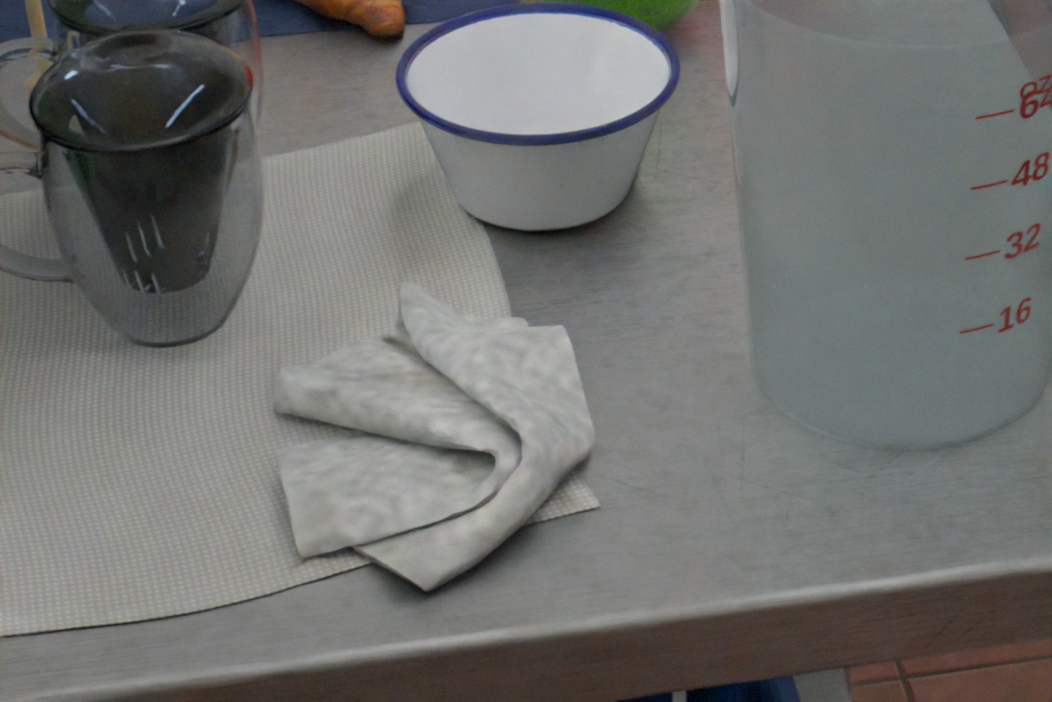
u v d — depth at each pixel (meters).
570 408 0.935
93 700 0.823
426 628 0.852
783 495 0.920
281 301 1.024
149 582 0.868
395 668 0.845
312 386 0.940
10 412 0.954
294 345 0.997
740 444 0.947
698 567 0.883
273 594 0.866
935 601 0.886
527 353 0.939
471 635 0.850
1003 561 0.890
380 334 1.004
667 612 0.863
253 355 0.990
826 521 0.908
